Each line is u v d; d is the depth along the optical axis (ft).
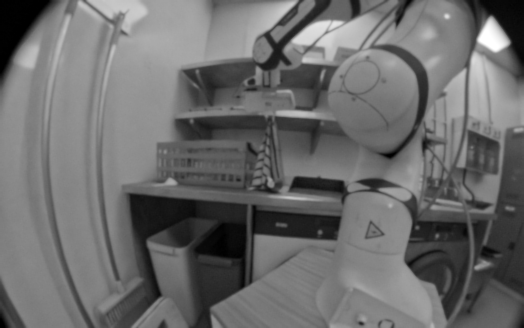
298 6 0.768
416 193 0.551
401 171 0.624
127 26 1.303
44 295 0.804
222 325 0.684
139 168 2.238
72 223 1.212
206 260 2.050
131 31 1.416
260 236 2.033
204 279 2.204
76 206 1.263
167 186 1.908
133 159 2.091
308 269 1.207
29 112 0.657
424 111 0.385
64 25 0.595
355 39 3.018
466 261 1.737
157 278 2.395
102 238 1.612
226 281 2.170
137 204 2.156
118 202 1.880
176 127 3.068
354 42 3.040
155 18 1.696
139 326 0.853
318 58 2.519
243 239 3.612
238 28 3.280
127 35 1.387
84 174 1.340
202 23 2.983
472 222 1.641
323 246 1.968
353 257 0.656
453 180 0.521
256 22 3.206
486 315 1.907
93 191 1.478
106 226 1.530
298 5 0.764
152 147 2.473
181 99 3.042
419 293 0.515
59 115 0.941
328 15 0.770
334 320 0.650
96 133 1.317
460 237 1.699
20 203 0.686
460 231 1.686
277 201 1.657
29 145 0.718
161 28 1.901
